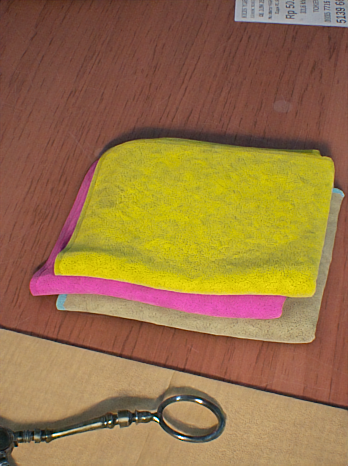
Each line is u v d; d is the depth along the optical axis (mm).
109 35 897
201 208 709
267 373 648
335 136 806
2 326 673
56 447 604
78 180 769
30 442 606
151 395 631
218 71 862
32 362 647
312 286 651
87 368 644
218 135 805
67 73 859
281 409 624
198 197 716
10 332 664
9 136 803
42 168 778
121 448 604
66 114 822
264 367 651
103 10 924
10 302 687
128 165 740
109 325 674
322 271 688
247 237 690
